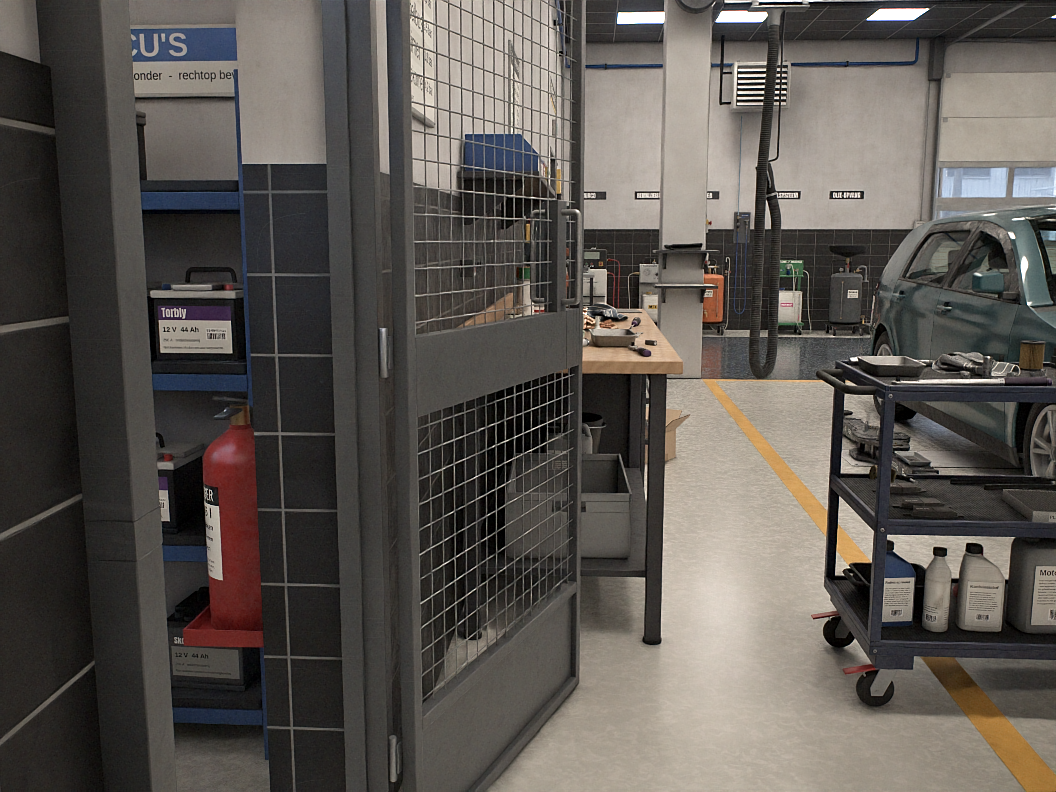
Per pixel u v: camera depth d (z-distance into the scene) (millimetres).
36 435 764
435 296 2713
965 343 5309
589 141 13480
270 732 1965
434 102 2622
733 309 13712
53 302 786
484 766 2253
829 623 3036
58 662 799
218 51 2527
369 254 1759
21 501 745
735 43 13156
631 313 4747
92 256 800
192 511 2461
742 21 11944
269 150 1781
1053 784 2286
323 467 1870
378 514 1836
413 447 1829
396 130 1730
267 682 1948
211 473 2023
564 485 3773
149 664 867
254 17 1745
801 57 13131
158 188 2186
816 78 13161
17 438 739
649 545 3025
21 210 740
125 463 827
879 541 2536
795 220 13474
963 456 5731
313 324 1827
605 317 4303
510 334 2194
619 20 11895
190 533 2378
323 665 1935
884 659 2596
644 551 3277
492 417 4336
